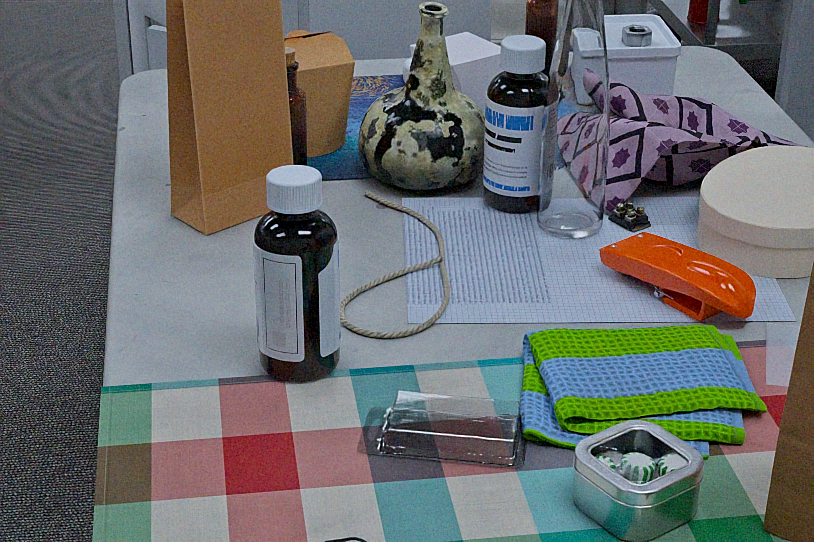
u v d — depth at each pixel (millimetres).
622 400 1167
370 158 1526
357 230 1461
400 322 1307
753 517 1068
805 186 1435
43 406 2521
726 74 1838
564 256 1415
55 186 3275
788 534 1043
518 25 3637
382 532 1050
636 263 1344
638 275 1346
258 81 1433
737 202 1401
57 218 3139
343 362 1248
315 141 1601
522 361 1249
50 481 2337
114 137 3512
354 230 1461
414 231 1458
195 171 1451
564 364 1198
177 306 1328
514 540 1043
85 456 2396
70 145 3469
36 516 2260
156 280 1369
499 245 1434
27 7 4328
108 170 3350
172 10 1375
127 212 1491
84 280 2905
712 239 1403
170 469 1113
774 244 1363
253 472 1110
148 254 1414
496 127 1454
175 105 1423
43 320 2770
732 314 1287
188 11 1356
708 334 1252
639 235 1394
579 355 1215
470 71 1635
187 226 1465
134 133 1664
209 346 1269
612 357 1215
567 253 1420
